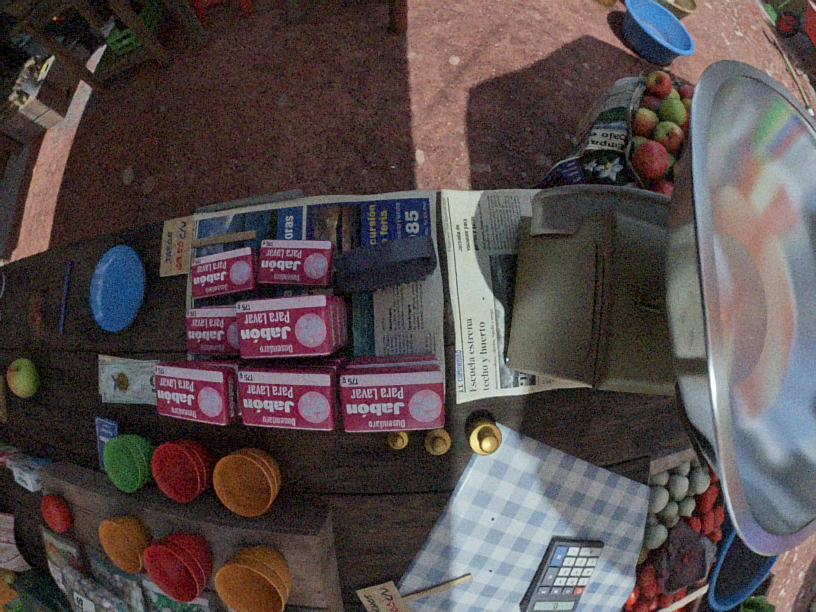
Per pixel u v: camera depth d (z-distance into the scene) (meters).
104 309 0.407
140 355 0.412
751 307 0.150
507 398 0.406
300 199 0.428
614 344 0.187
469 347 0.411
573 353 0.231
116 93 1.226
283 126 1.181
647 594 0.560
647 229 0.193
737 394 0.144
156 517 0.320
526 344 0.335
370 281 0.380
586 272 0.226
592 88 1.197
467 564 0.387
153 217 1.156
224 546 0.318
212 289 0.389
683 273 0.097
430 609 0.380
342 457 0.401
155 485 0.396
